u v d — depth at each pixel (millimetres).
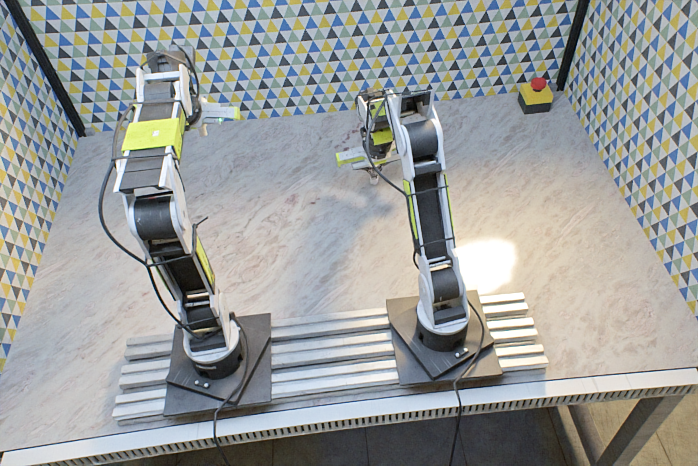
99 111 1592
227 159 1550
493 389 1106
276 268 1306
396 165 1512
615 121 1412
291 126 1631
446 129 1597
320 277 1285
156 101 910
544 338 1169
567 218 1371
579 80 1579
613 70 1401
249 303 1248
